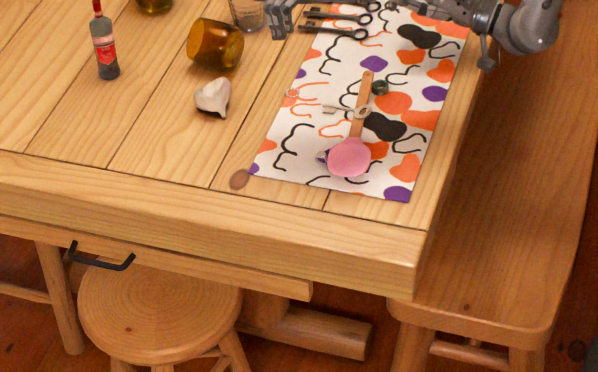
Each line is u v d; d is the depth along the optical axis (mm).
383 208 1634
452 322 1877
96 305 1995
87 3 2132
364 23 1945
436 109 1769
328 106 1801
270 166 1728
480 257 1943
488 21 1761
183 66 1948
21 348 2538
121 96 1911
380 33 1931
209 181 1728
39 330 2569
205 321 1934
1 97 1957
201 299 1971
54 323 2578
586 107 2180
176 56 1973
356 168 1681
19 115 1913
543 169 2075
